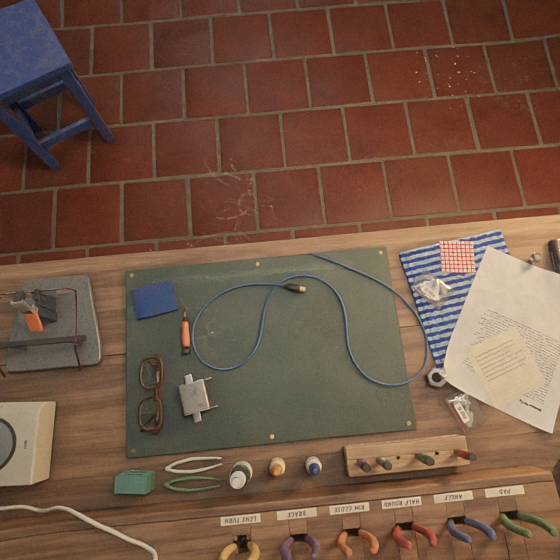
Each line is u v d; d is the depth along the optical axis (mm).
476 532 649
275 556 642
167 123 1817
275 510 659
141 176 1757
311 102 1841
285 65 1885
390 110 1828
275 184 1747
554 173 1755
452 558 640
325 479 734
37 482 699
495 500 659
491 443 747
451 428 754
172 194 1737
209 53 1902
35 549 646
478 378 770
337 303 803
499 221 848
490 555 641
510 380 770
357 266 821
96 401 767
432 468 707
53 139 1630
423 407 762
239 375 772
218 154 1782
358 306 802
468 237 834
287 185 1745
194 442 745
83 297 796
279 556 642
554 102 1837
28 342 718
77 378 777
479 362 776
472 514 655
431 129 1805
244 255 832
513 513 655
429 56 1895
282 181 1750
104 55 1903
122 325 800
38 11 1406
